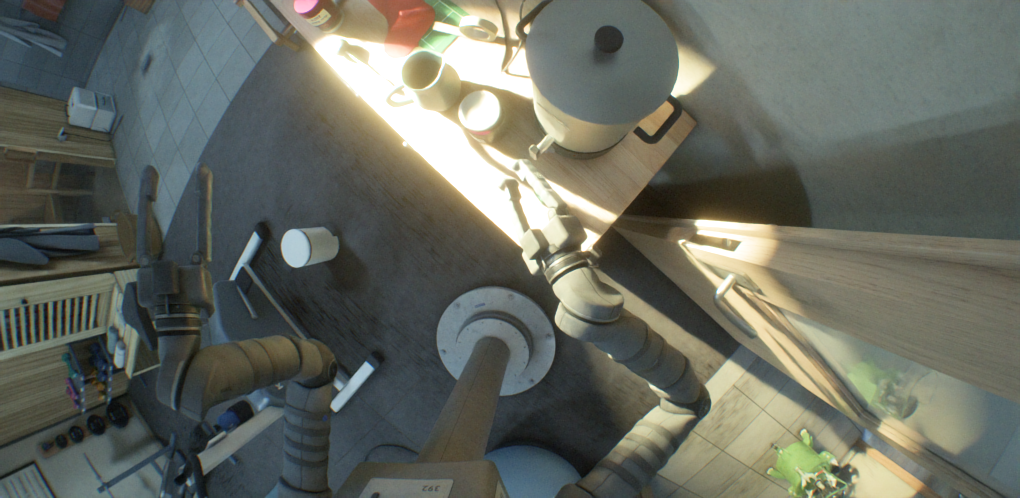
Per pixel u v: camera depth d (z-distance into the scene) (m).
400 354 1.606
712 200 1.105
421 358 1.606
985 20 0.118
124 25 1.686
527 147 0.771
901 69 0.248
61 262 0.765
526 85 0.775
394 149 1.635
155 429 1.562
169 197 1.630
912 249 0.191
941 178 0.278
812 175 0.557
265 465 1.572
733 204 0.989
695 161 0.967
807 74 0.392
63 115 1.092
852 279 0.255
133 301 0.698
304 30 0.782
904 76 0.250
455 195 1.629
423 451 0.666
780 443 1.582
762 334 0.840
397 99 0.775
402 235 1.623
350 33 0.780
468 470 0.540
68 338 0.765
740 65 0.500
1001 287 0.097
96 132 1.480
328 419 0.511
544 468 1.250
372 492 0.464
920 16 0.184
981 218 0.234
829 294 0.301
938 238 0.165
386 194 1.629
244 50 1.657
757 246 0.464
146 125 1.647
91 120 1.374
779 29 0.372
